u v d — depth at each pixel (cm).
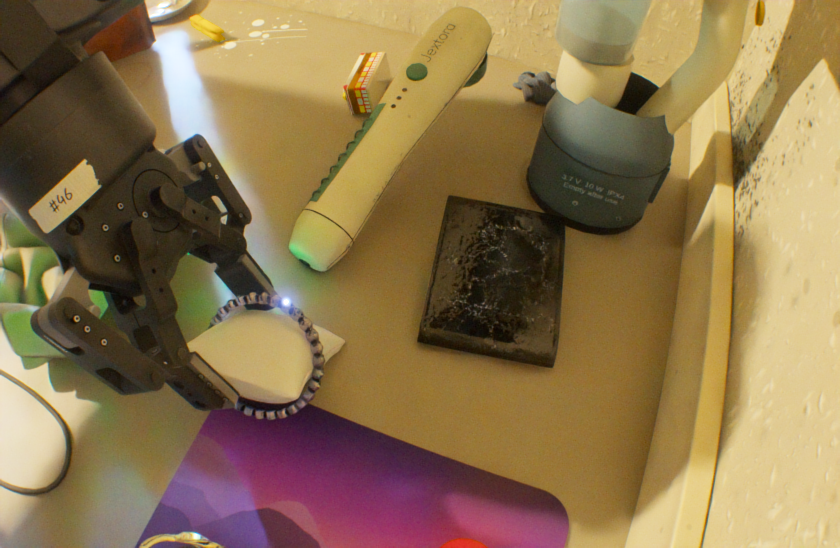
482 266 33.6
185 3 59.6
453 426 29.2
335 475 27.0
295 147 42.8
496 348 30.9
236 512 25.4
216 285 34.3
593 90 31.0
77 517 24.3
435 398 30.2
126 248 20.3
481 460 28.0
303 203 39.0
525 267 33.6
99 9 15.7
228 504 25.6
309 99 47.0
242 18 57.5
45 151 16.1
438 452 28.2
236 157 42.0
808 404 16.4
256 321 27.2
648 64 46.4
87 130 16.9
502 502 26.4
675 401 27.3
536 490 26.8
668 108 30.5
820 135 21.8
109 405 28.6
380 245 36.8
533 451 28.3
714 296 27.9
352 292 34.4
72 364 30.0
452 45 36.6
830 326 16.7
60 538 23.5
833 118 20.6
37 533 23.4
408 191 40.1
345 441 28.2
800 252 21.2
